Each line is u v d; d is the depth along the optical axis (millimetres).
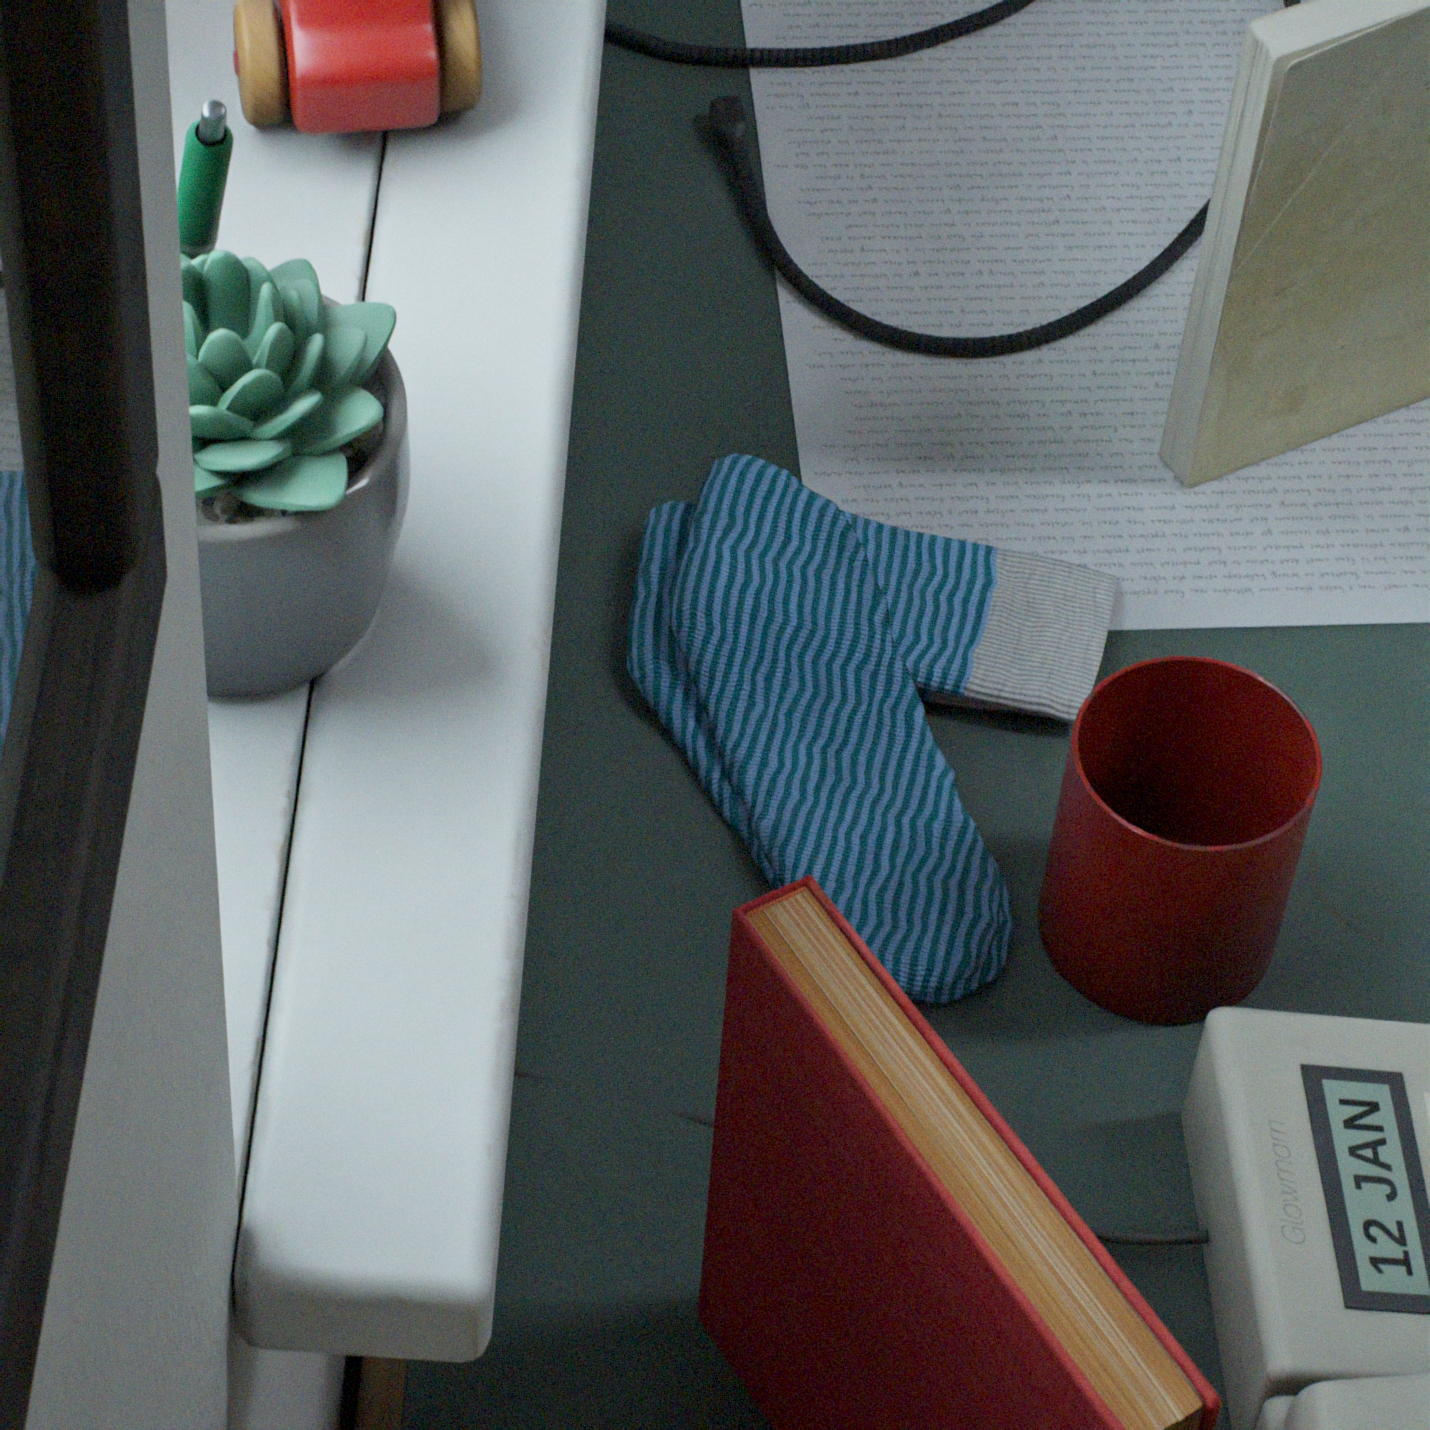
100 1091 625
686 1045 1340
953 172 1609
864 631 1418
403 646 970
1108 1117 1331
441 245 1056
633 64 1640
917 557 1459
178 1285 760
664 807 1402
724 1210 1215
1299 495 1510
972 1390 1091
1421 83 1396
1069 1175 1316
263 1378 969
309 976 908
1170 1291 1291
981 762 1422
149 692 653
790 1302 1193
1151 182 1612
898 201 1597
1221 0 1683
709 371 1534
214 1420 851
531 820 945
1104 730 1346
